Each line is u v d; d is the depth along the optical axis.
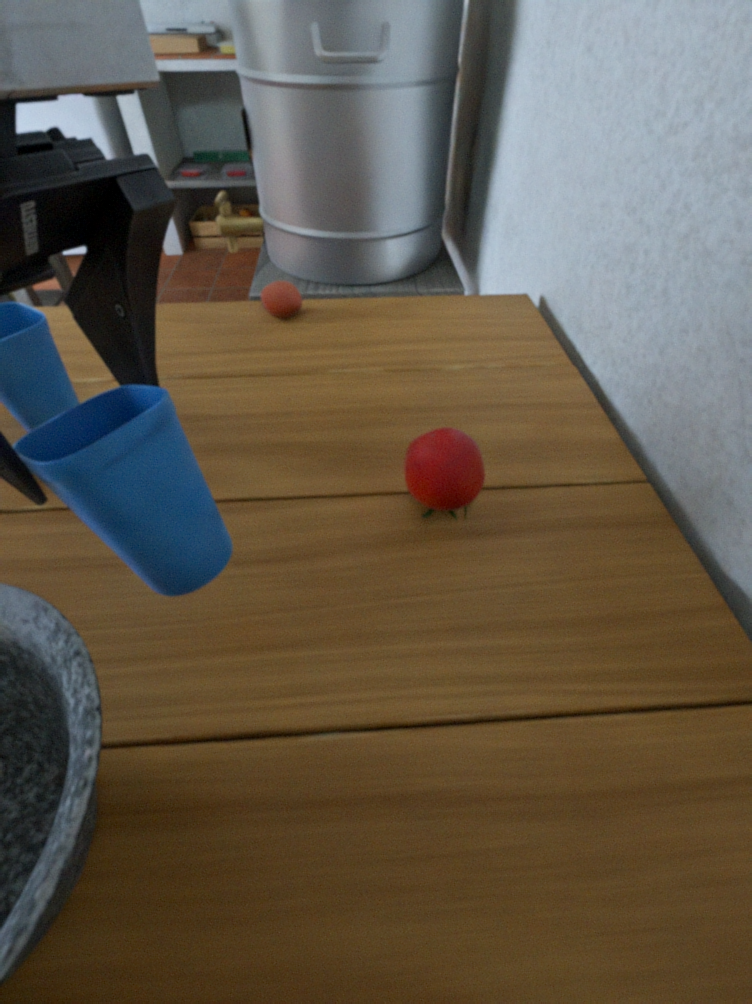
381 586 0.326
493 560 0.341
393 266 0.908
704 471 0.357
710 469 0.351
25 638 0.197
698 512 0.365
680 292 0.373
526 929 0.208
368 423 0.446
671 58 0.371
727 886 0.218
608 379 0.483
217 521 0.253
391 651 0.294
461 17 0.741
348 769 0.250
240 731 0.264
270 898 0.215
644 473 0.430
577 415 0.455
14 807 0.232
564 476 0.399
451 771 0.250
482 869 0.222
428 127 0.779
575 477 0.398
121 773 0.249
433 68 0.727
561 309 0.581
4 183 0.144
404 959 0.202
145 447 0.206
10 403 0.394
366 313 0.594
